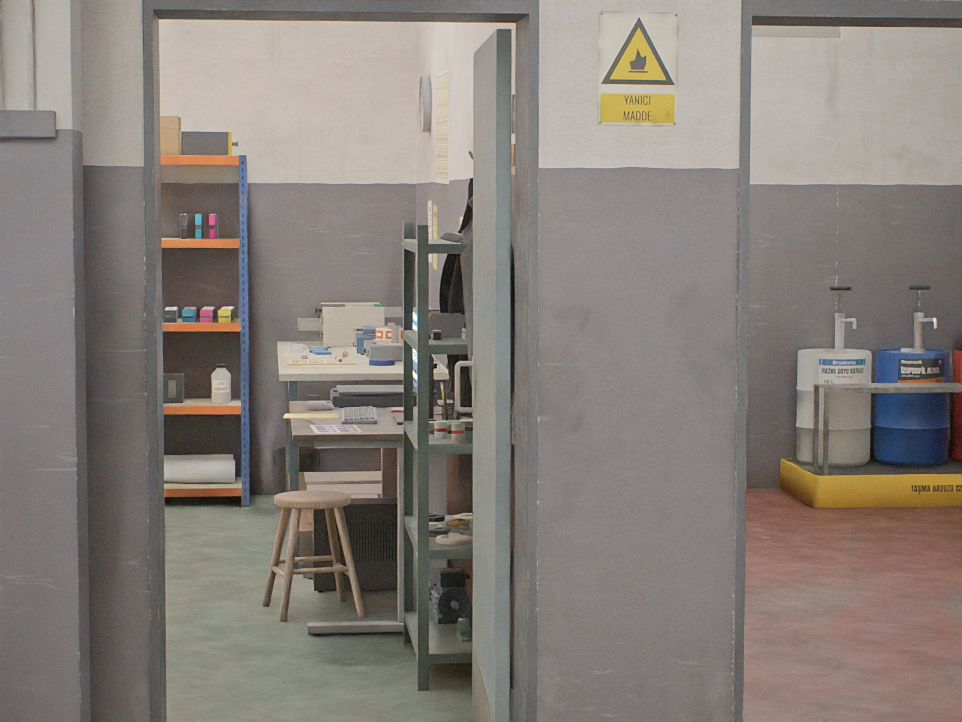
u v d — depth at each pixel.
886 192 11.010
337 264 10.734
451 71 8.615
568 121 4.928
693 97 4.955
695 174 4.971
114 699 4.927
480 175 5.765
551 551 5.010
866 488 10.367
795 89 10.912
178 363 10.690
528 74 4.906
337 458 10.817
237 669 6.806
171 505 10.421
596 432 4.997
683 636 5.062
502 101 5.184
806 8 4.954
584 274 4.962
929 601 7.969
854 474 10.381
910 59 10.964
